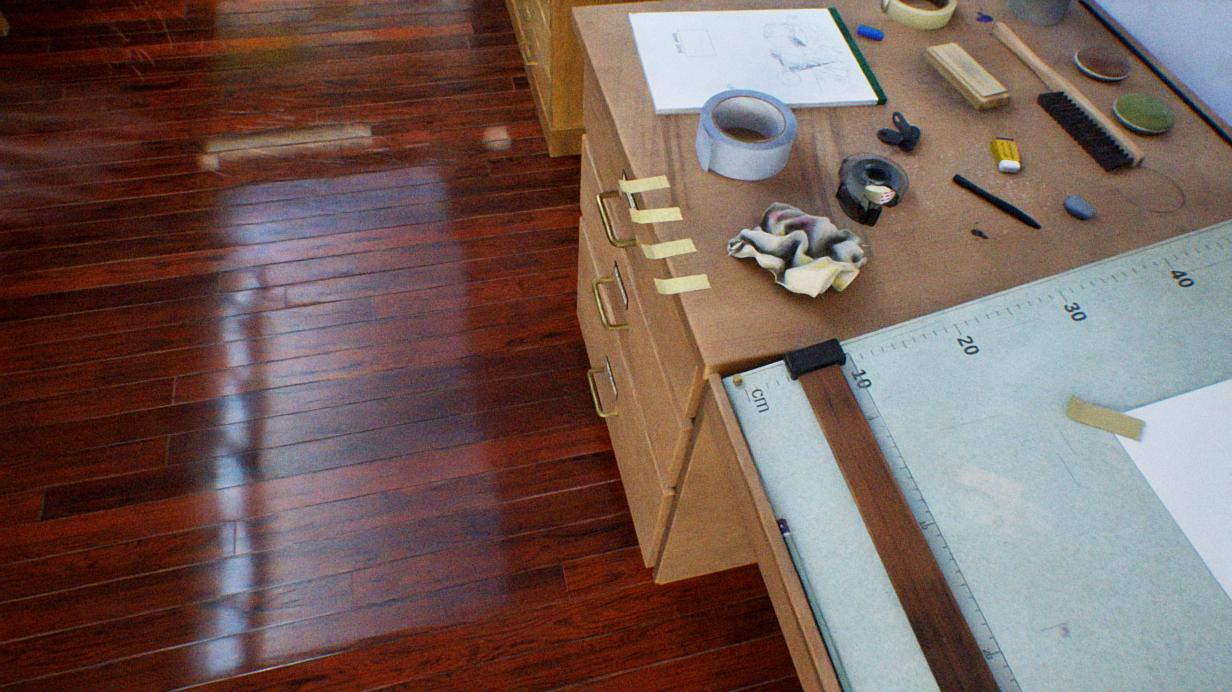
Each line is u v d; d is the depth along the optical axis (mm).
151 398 1518
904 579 598
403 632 1290
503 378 1605
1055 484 626
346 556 1359
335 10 2355
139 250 1738
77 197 1821
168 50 2179
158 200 1834
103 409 1496
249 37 2243
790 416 698
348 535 1382
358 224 1834
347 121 2053
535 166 2000
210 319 1641
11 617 1260
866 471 649
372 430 1512
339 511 1408
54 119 1976
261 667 1242
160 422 1488
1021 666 560
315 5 2363
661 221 847
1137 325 688
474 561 1370
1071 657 558
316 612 1299
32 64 2100
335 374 1581
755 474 658
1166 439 628
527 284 1761
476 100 2145
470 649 1281
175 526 1369
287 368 1581
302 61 2193
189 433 1479
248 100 2075
